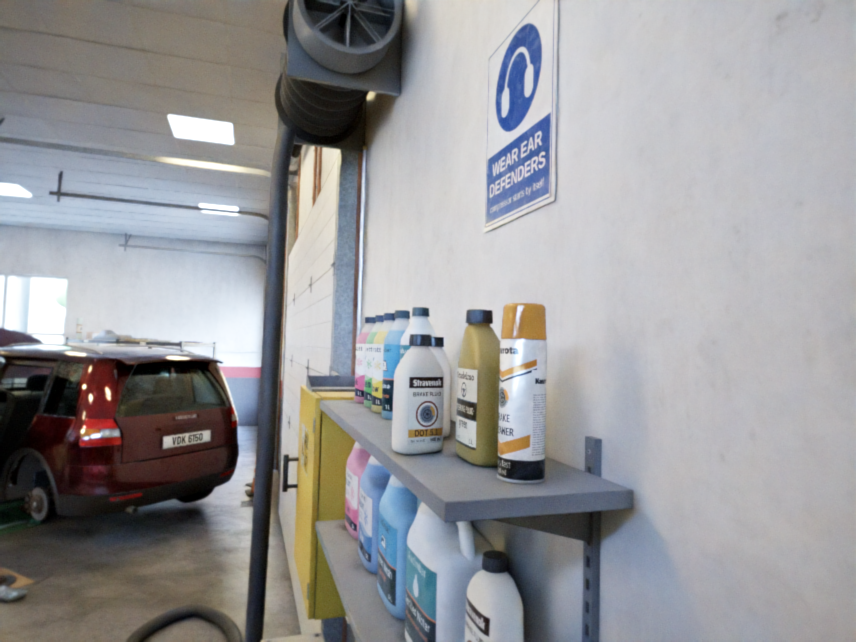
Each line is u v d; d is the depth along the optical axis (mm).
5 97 5038
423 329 1210
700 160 645
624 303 766
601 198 826
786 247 537
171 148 6260
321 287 3214
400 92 2004
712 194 627
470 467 818
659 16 722
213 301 12008
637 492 725
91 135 5926
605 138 822
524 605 997
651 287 716
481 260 1246
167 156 6542
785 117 544
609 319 796
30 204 9127
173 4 3568
